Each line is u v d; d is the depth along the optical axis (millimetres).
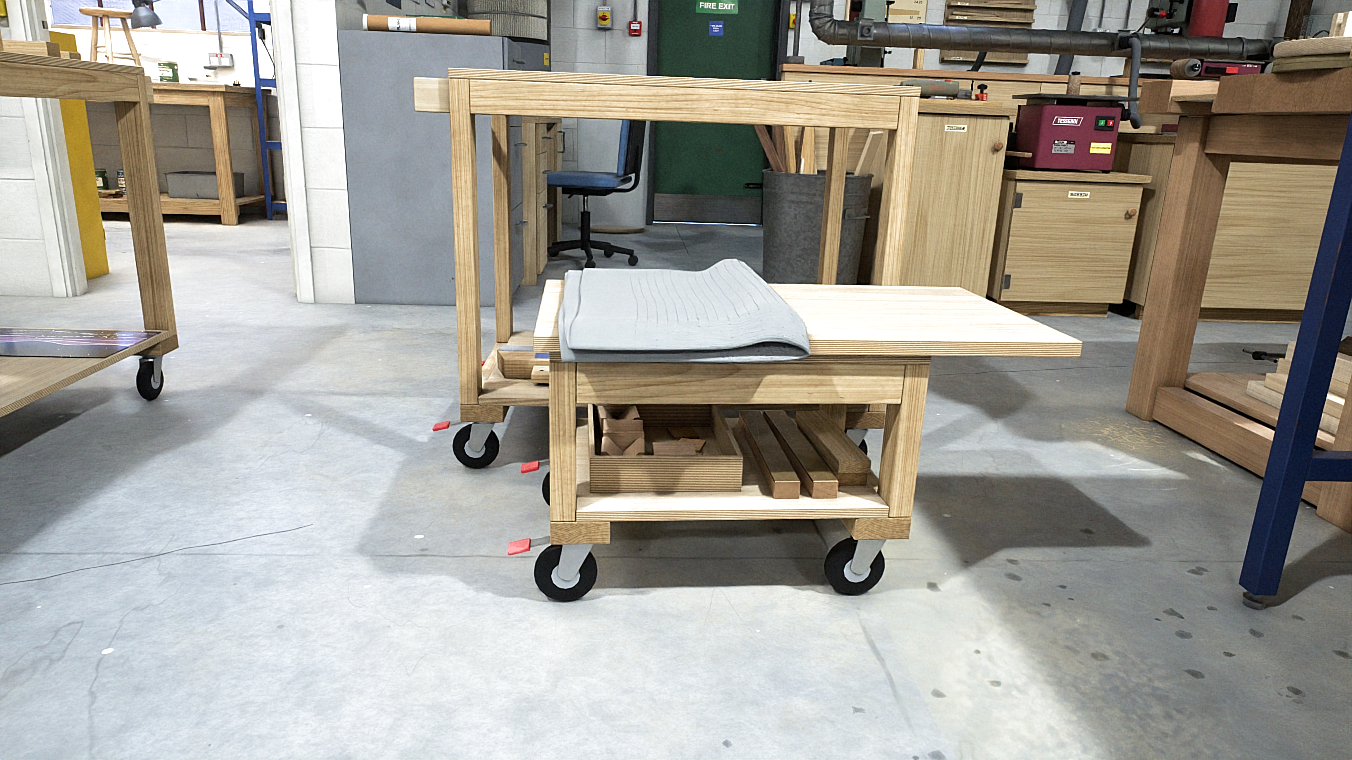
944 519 1754
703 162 6628
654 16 6150
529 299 3725
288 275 4059
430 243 3470
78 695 1140
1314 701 1222
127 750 1047
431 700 1156
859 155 3967
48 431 2043
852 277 3681
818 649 1301
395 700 1153
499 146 2207
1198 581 1544
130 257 4376
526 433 2145
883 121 1717
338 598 1389
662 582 1474
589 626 1338
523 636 1306
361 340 2957
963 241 3606
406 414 2248
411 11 4347
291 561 1497
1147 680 1256
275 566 1479
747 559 1563
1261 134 2023
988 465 2049
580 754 1068
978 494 1882
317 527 1623
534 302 3668
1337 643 1368
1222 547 1678
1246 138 2069
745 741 1101
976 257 3628
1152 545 1675
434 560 1519
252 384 2445
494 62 3295
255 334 2984
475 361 1808
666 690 1194
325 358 2727
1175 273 2299
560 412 1269
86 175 3771
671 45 6384
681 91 1682
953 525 1729
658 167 6621
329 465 1908
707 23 6356
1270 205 3592
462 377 1816
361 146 3354
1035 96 3520
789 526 1698
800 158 3474
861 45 3868
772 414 1696
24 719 1092
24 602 1346
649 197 6497
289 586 1419
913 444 1343
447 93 1679
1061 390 2678
